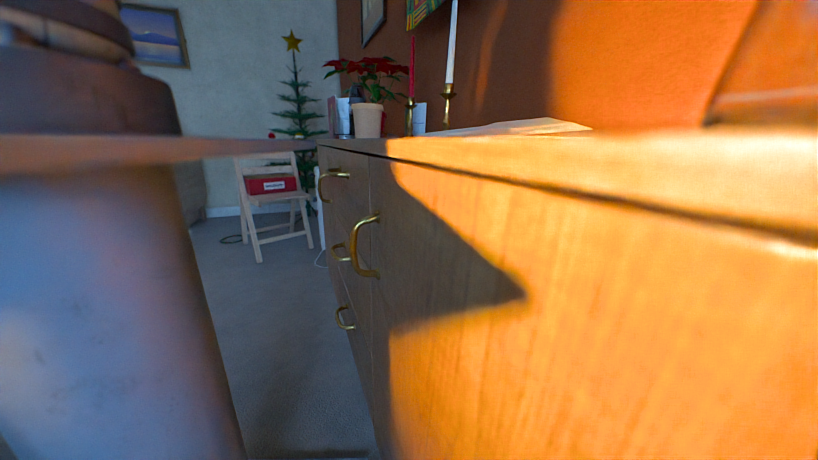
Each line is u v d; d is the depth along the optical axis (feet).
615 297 0.313
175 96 7.445
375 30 4.928
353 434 2.340
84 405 0.633
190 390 0.828
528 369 0.453
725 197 0.216
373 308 1.519
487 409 0.577
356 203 1.668
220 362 1.000
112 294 0.622
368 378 1.897
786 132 0.190
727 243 0.226
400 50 4.118
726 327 0.232
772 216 0.197
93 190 0.568
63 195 0.533
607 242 0.315
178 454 0.818
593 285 0.336
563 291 0.376
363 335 1.928
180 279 0.777
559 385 0.398
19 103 0.448
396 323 1.135
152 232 0.685
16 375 0.562
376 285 1.397
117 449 0.698
